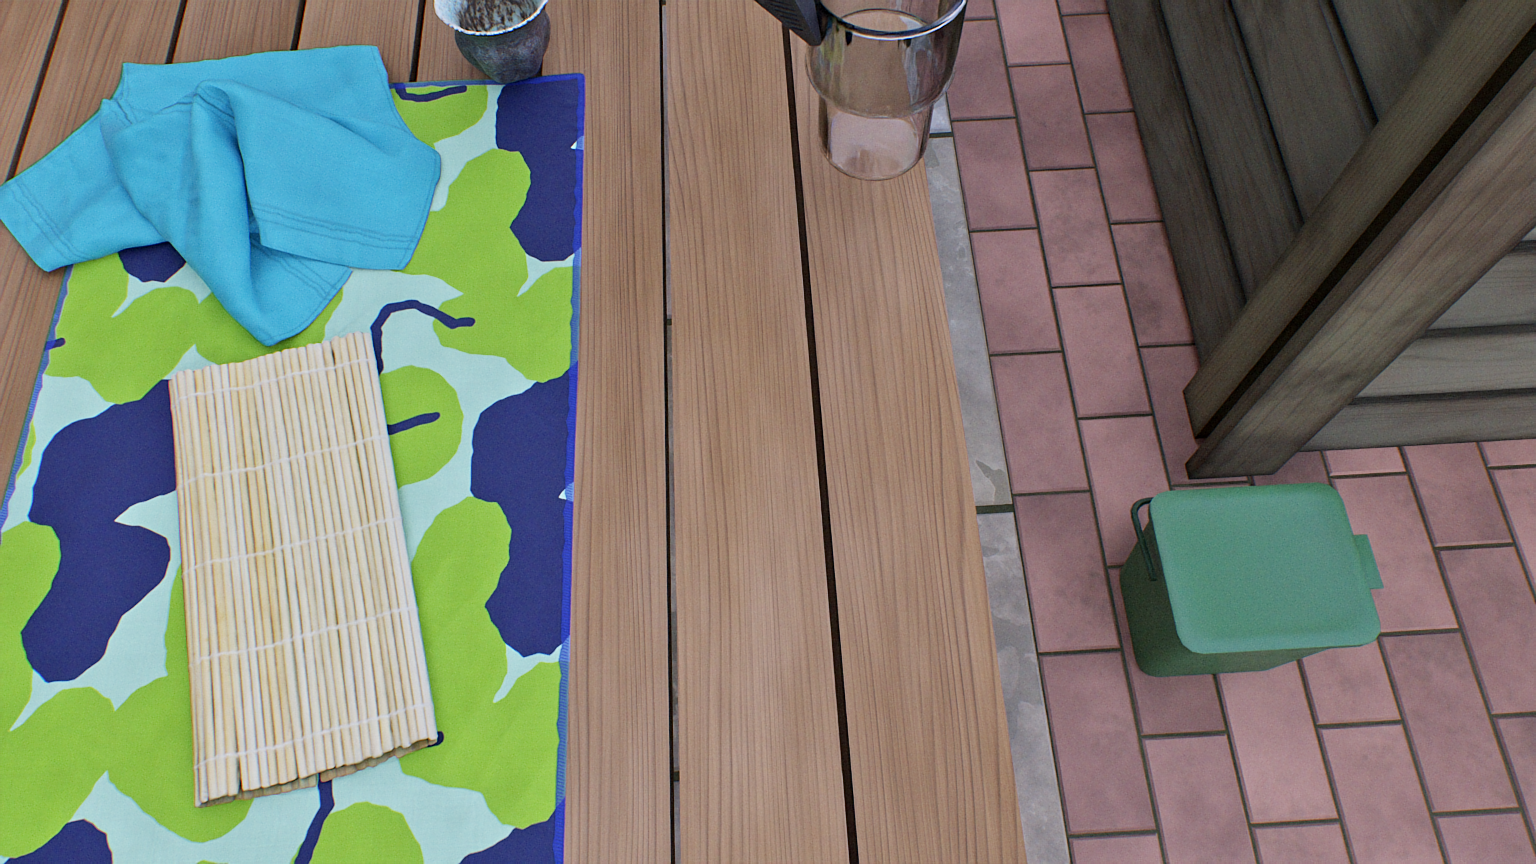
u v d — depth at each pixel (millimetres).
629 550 573
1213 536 1130
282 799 520
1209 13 1335
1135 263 1516
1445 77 858
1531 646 1275
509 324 634
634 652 549
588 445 600
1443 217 871
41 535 580
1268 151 1204
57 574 570
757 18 738
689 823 513
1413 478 1371
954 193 1572
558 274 648
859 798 517
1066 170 1587
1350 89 1035
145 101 693
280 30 739
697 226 663
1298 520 1136
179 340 632
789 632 553
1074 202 1562
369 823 514
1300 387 1144
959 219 1552
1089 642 1284
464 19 692
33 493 591
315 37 735
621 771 524
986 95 1652
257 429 597
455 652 550
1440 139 870
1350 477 1374
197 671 537
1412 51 936
